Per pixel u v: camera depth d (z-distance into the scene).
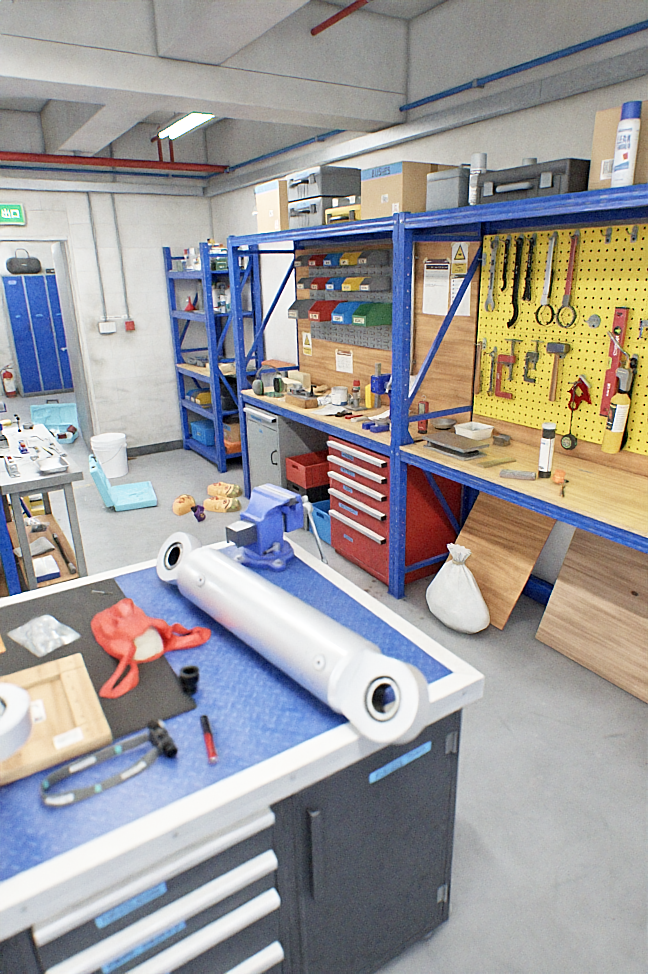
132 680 1.377
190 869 1.129
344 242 4.223
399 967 1.645
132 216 5.652
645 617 2.667
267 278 5.315
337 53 3.201
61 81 2.600
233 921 1.203
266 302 5.418
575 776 2.245
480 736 2.449
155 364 6.143
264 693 1.348
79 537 3.084
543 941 1.699
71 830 1.025
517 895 1.826
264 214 4.020
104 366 5.888
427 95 3.355
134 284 5.826
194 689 1.347
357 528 3.660
